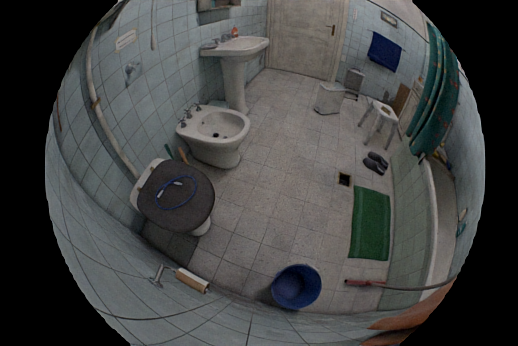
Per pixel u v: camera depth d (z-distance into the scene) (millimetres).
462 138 539
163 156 1176
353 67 2073
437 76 453
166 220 697
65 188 152
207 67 1299
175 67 946
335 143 1643
